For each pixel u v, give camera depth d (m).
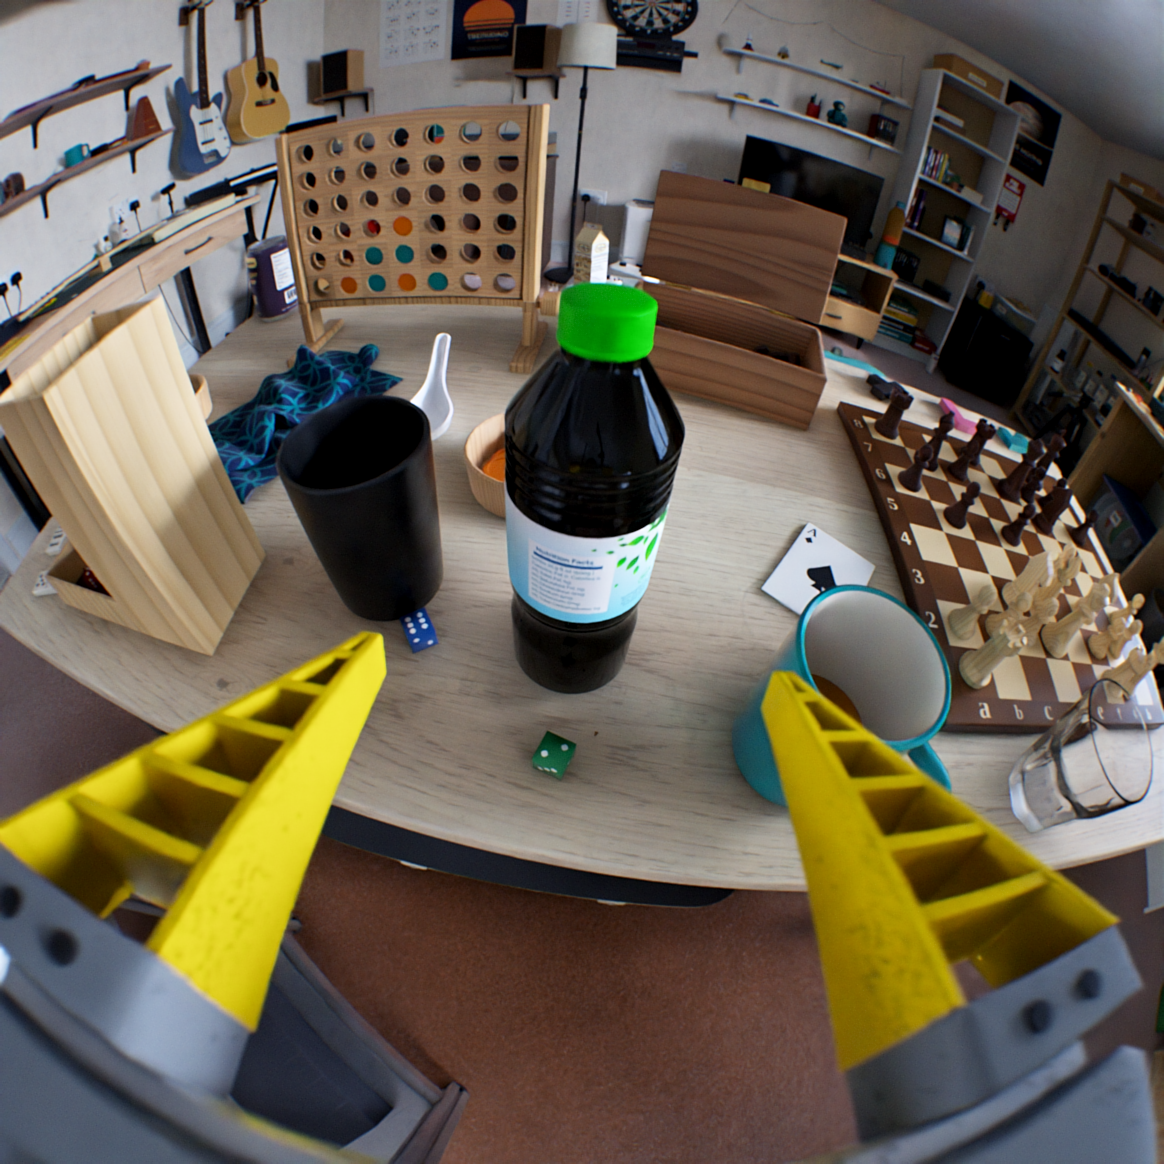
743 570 0.349
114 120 0.750
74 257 0.977
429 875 0.846
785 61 1.423
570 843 0.235
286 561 0.325
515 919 0.812
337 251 0.418
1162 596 1.124
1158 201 0.678
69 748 0.834
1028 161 1.387
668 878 0.235
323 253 0.418
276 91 1.391
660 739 0.273
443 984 0.720
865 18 1.125
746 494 0.398
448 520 0.357
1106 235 1.289
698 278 0.509
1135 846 0.208
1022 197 1.595
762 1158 0.489
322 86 1.659
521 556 0.204
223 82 1.150
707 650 0.309
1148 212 0.839
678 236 0.486
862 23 1.160
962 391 2.364
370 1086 0.480
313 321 0.485
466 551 0.341
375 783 0.244
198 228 1.146
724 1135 0.536
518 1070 0.627
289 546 0.333
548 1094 0.599
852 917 0.052
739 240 0.470
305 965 0.600
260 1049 0.419
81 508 0.173
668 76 1.747
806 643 0.252
